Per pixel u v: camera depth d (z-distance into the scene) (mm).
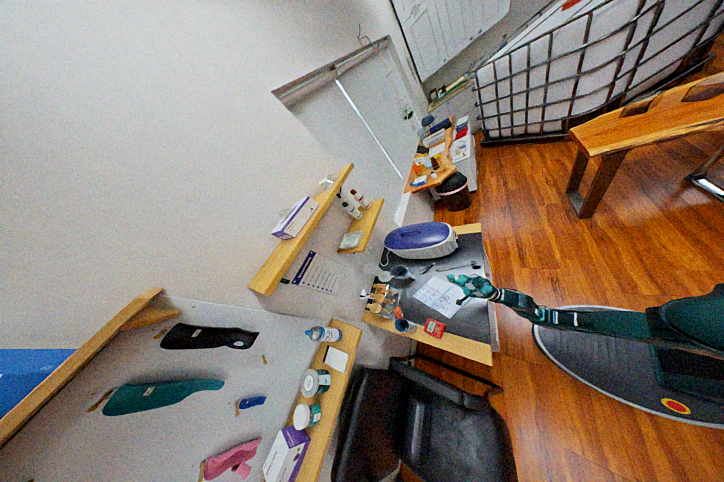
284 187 691
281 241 640
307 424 496
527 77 1517
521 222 1491
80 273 338
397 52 1943
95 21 387
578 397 819
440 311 709
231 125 572
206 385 436
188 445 407
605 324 417
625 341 718
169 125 459
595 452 719
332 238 856
